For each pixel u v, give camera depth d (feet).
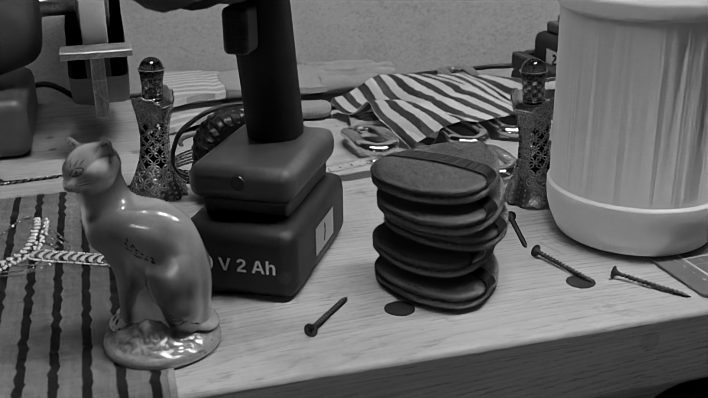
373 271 1.954
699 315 1.776
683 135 1.857
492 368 1.682
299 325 1.739
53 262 1.991
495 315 1.766
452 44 3.646
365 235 2.134
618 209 1.932
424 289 1.780
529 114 2.207
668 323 1.761
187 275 1.571
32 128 2.767
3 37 2.599
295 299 1.839
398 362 1.624
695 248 2.001
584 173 1.963
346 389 1.611
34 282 1.916
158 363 1.583
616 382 1.777
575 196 1.996
